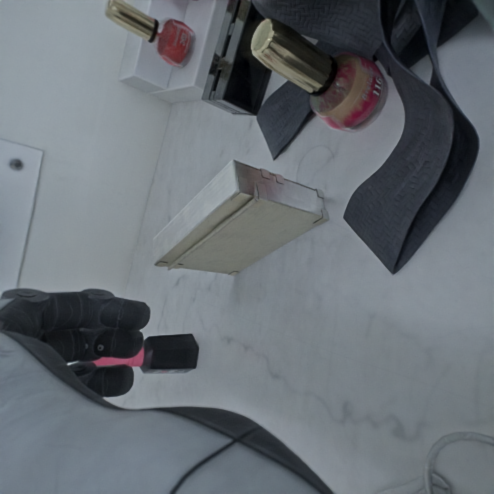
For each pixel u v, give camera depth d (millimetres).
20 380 71
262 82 263
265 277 236
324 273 196
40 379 73
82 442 58
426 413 143
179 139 387
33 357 78
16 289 132
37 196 375
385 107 180
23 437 61
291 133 230
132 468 51
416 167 148
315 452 183
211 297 287
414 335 151
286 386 207
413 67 171
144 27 291
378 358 163
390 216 152
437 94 126
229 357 255
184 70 325
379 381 161
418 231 151
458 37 155
